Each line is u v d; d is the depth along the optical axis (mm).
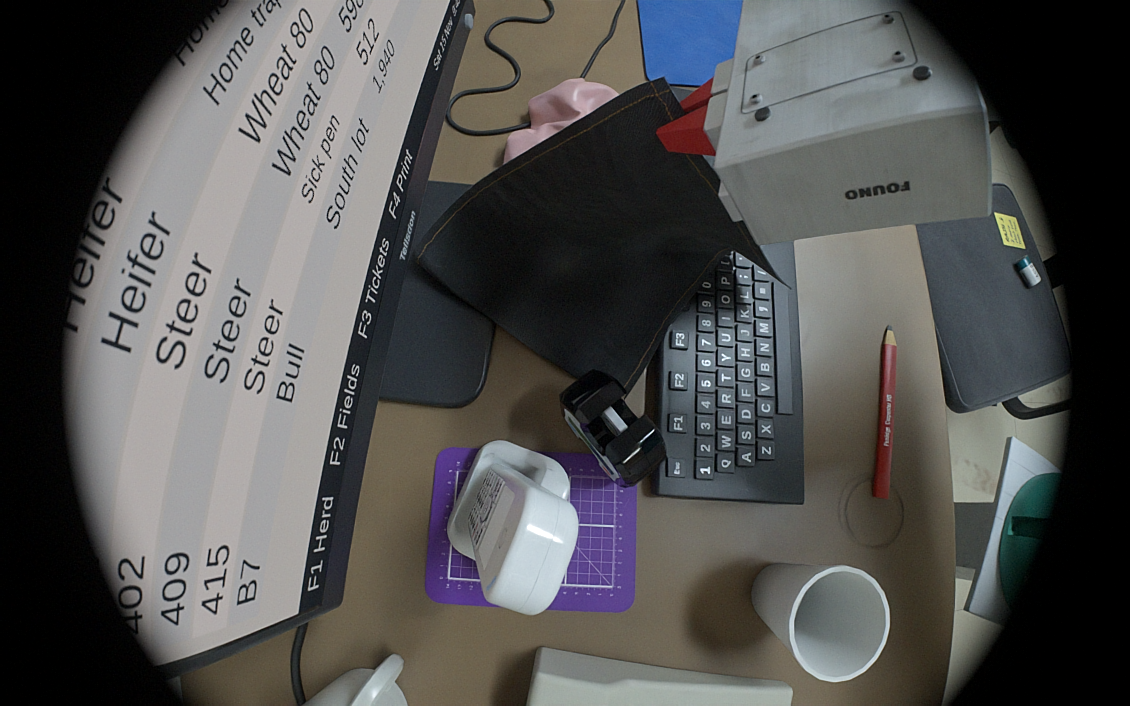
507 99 480
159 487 140
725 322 404
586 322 417
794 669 354
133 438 129
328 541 258
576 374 397
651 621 362
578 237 377
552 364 411
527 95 482
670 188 271
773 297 416
